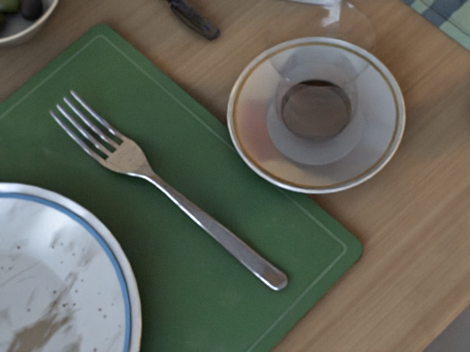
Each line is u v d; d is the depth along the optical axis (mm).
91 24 597
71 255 509
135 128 553
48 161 547
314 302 498
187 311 500
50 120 559
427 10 586
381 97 546
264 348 489
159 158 543
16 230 518
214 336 493
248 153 529
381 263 512
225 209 526
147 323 498
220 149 544
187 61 580
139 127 554
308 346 494
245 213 524
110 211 530
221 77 573
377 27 583
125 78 570
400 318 498
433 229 520
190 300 503
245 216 523
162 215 527
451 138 545
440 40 576
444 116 551
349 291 506
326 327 498
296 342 495
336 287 508
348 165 530
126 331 480
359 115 550
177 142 547
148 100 562
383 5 590
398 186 533
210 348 490
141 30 593
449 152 541
